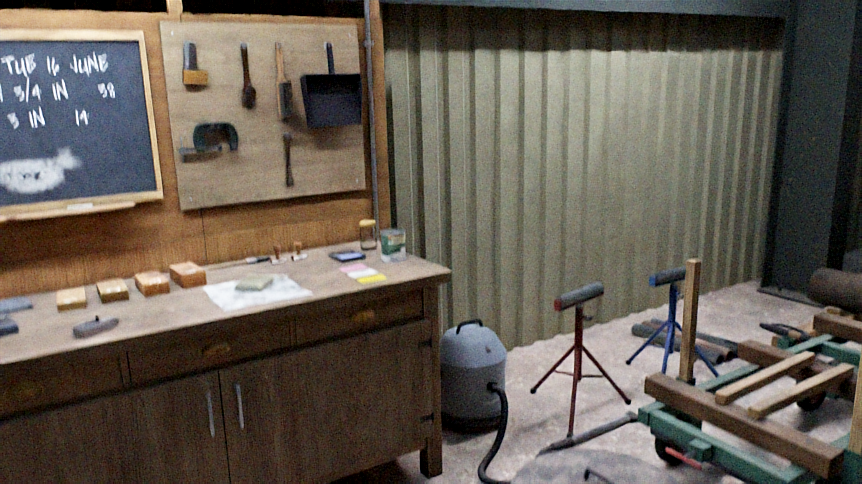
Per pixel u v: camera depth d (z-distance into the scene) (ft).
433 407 8.902
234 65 8.658
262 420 7.545
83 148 7.922
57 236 8.002
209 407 7.037
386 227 10.377
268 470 7.704
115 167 8.143
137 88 8.108
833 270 14.221
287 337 7.603
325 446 8.049
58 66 7.633
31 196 7.733
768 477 7.081
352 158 9.788
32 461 6.358
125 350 6.554
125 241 8.415
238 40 8.626
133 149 8.212
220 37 8.502
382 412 8.398
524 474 6.104
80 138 7.886
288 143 9.209
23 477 6.343
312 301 7.524
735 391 8.026
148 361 6.833
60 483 6.529
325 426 7.997
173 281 8.303
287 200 9.443
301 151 9.355
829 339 10.457
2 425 6.165
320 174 9.570
